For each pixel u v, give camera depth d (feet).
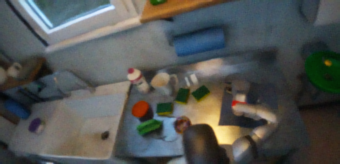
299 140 2.400
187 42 2.839
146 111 3.424
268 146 2.505
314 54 2.997
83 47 3.590
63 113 4.765
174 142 3.022
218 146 1.550
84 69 4.185
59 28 3.200
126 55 3.741
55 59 3.923
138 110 3.665
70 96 4.817
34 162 4.720
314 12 2.236
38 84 4.602
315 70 3.029
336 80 2.766
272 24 2.934
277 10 2.708
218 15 2.874
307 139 2.366
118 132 3.612
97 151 4.560
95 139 4.836
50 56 3.842
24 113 5.018
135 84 3.631
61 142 4.500
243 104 2.263
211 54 3.606
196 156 1.465
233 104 2.318
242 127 2.819
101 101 4.621
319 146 4.521
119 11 2.896
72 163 4.426
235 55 3.509
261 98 3.025
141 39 3.367
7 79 3.977
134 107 3.638
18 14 2.999
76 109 5.091
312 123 4.989
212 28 2.810
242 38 3.232
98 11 2.979
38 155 4.190
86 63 4.001
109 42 3.459
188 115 3.272
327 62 2.550
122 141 3.355
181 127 3.161
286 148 2.447
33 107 5.421
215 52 3.556
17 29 3.178
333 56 2.714
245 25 2.998
